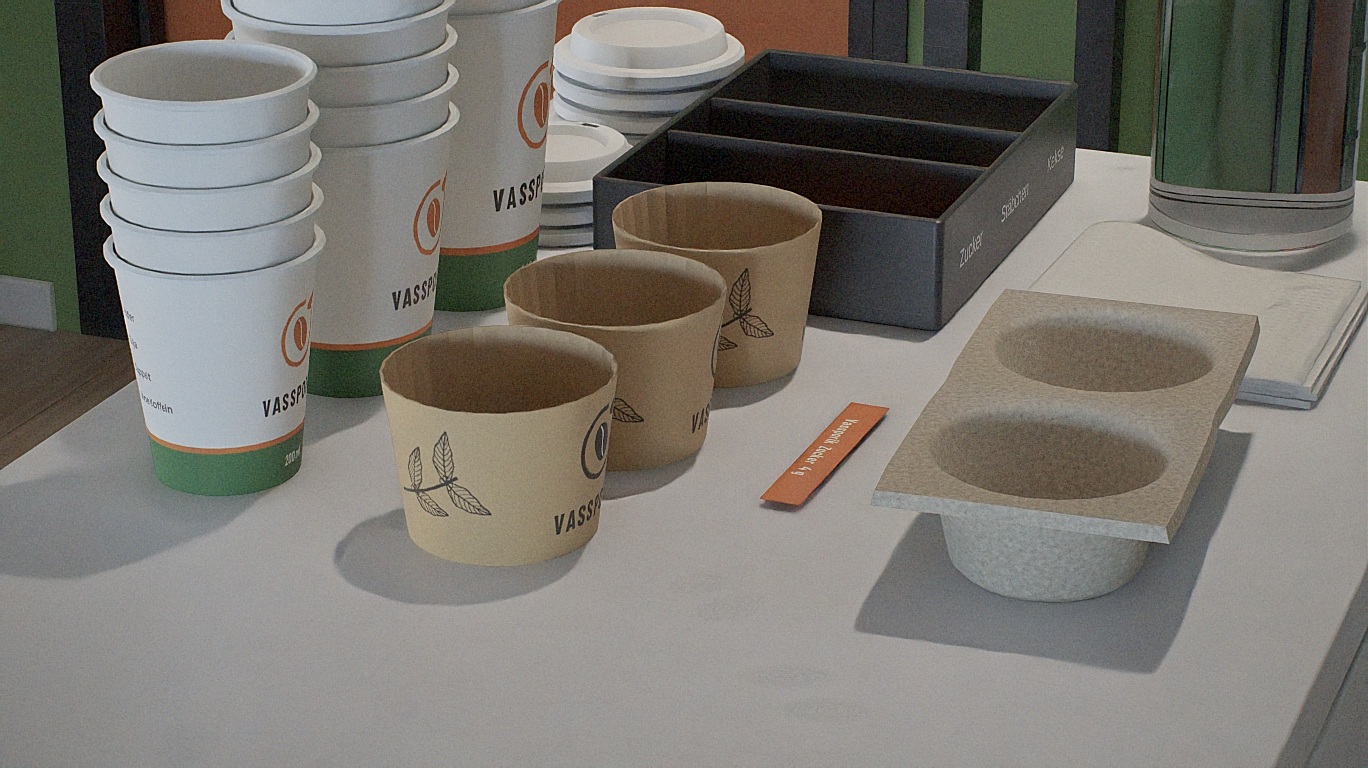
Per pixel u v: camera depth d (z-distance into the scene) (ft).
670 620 3.578
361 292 4.114
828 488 3.914
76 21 12.020
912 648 3.513
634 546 3.760
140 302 3.803
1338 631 3.559
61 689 3.429
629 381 3.902
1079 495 3.786
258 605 3.617
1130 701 3.397
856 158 4.637
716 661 3.485
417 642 3.529
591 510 3.753
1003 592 3.620
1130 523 3.468
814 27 11.303
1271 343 4.257
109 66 3.819
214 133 3.695
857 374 4.260
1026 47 10.645
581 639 3.535
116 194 3.777
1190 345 4.007
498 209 4.424
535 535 3.700
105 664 3.483
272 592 3.648
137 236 3.749
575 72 5.010
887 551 3.745
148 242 3.757
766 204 4.361
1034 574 3.586
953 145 4.766
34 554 3.744
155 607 3.613
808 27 11.312
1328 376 4.209
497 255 4.456
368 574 3.691
